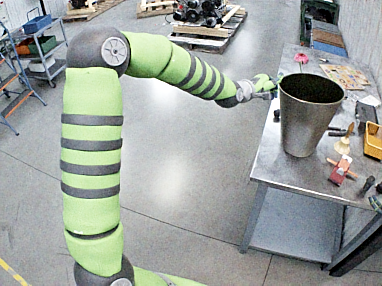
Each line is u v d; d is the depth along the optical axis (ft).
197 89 1.794
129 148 7.840
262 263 5.176
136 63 1.313
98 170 1.201
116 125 1.255
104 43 1.107
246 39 12.563
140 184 6.911
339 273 4.435
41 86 11.125
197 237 5.773
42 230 5.997
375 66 4.776
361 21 5.864
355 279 4.448
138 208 6.406
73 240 1.236
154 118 8.692
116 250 1.314
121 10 18.159
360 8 5.973
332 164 3.254
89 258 1.243
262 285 4.828
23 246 5.630
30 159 7.829
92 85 1.141
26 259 5.369
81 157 1.174
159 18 15.670
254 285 4.842
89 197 1.202
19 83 11.791
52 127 8.866
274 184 3.175
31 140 8.487
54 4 18.680
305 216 5.229
